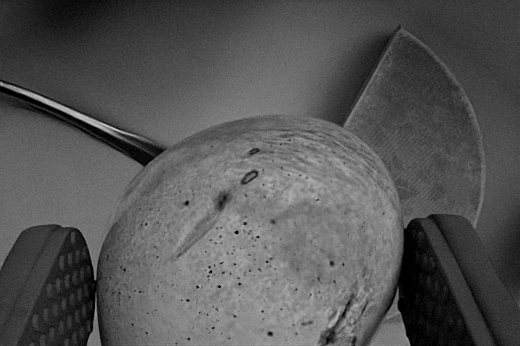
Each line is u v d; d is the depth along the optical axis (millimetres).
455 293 83
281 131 89
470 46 197
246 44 219
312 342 92
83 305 111
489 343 74
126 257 96
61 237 100
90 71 239
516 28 189
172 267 90
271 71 222
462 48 199
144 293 94
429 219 100
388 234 92
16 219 288
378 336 272
